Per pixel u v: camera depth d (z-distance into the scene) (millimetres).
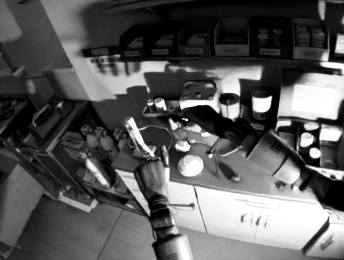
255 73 1295
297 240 1273
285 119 1154
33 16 3456
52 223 2119
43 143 1789
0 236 1536
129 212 2067
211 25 1039
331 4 844
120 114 2061
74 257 1813
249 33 965
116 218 2045
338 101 996
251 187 1031
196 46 1049
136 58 1218
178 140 1352
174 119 1057
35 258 1844
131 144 1413
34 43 3607
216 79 1431
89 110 2123
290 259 1448
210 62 1354
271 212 1099
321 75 978
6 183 1673
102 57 1616
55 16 1462
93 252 1827
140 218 2000
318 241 1166
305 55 873
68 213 2179
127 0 1040
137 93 1781
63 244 1925
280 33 948
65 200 2307
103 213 2110
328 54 826
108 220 2044
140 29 1313
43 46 3802
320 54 840
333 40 963
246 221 1277
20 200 1792
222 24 1121
